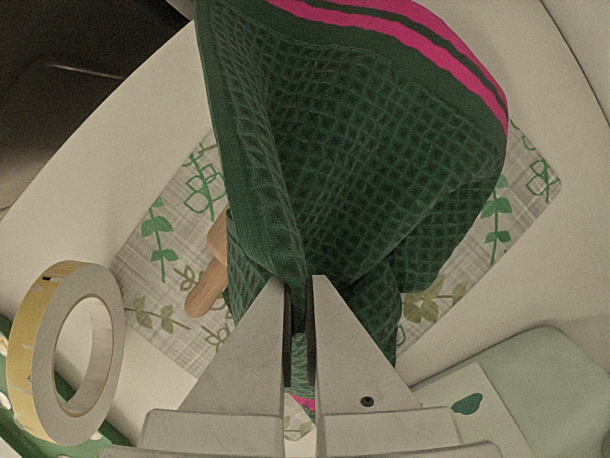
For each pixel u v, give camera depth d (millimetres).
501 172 247
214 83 144
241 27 197
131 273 272
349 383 86
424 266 248
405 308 273
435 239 245
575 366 214
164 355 291
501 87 235
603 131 238
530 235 259
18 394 163
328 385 85
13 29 233
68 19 279
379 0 200
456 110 206
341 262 239
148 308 279
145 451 52
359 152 214
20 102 329
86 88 421
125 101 244
